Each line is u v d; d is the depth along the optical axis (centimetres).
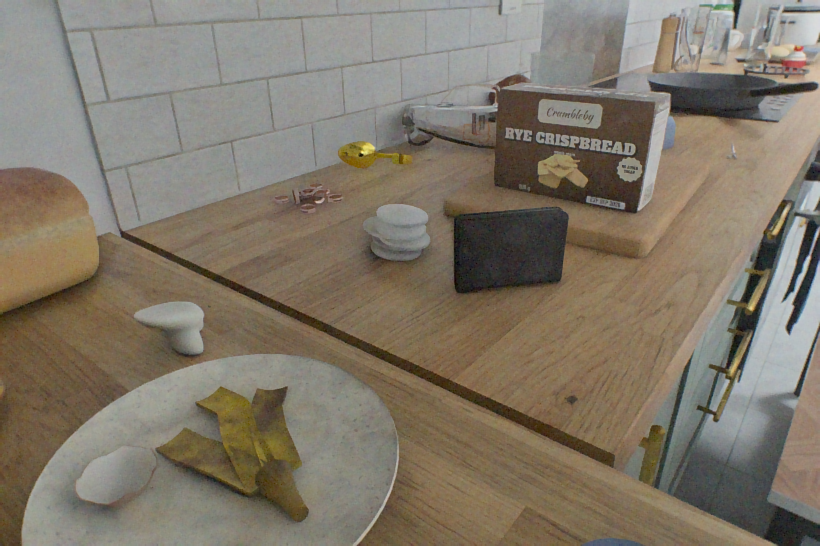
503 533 28.9
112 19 61.0
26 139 58.4
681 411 91.4
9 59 55.4
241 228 67.9
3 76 55.4
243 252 61.5
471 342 44.8
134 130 66.1
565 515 29.9
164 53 66.4
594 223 61.2
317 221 69.5
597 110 61.5
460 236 49.4
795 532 57.2
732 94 120.2
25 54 56.3
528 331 46.1
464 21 111.0
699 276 54.2
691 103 125.1
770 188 77.2
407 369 43.2
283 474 29.7
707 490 143.4
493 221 49.3
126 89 64.1
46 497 29.6
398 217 58.1
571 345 44.1
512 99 67.1
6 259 47.1
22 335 47.1
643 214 63.3
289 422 35.5
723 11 208.5
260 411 35.8
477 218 48.9
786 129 108.5
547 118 65.3
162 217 71.6
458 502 30.8
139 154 67.4
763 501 140.0
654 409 40.9
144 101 66.1
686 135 105.8
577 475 32.3
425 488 31.7
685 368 84.8
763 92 113.2
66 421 37.4
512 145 69.4
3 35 54.5
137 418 35.6
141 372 42.1
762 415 168.0
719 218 67.6
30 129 58.5
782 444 157.3
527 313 48.6
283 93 81.5
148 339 46.2
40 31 56.8
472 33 114.2
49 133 59.9
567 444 35.7
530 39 133.4
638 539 28.5
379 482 30.1
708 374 111.8
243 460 31.3
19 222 47.0
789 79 165.8
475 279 51.6
